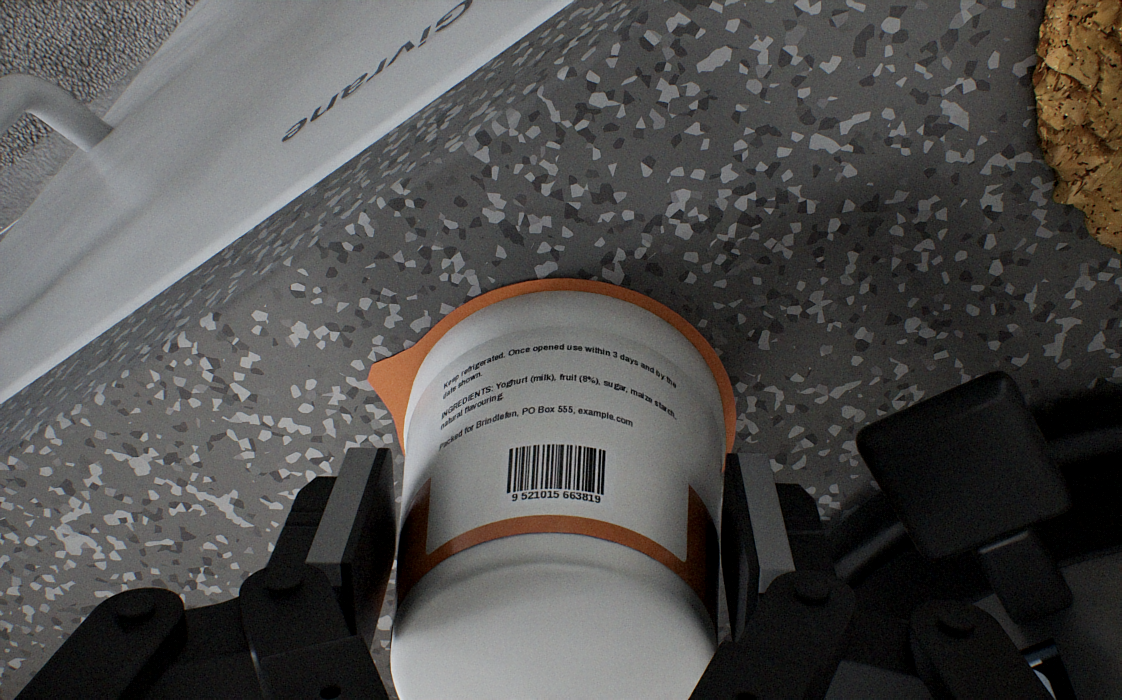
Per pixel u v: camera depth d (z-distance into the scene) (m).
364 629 0.196
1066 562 0.225
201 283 0.270
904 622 0.180
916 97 0.221
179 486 0.271
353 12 0.431
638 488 0.206
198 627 0.177
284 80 0.419
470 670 0.204
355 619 0.189
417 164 0.235
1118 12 0.202
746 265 0.239
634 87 0.220
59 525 0.278
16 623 0.294
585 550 0.192
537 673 0.204
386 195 0.234
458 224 0.236
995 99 0.221
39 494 0.273
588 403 0.218
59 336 0.346
